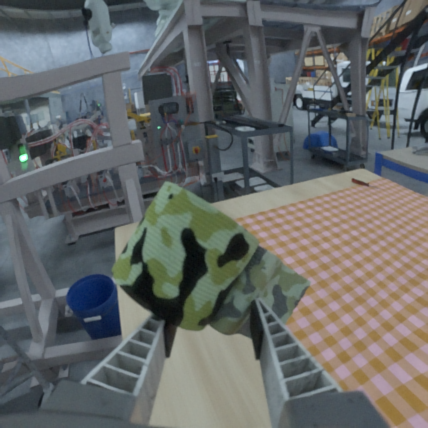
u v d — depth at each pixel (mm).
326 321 390
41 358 1015
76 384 59
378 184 859
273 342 99
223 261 108
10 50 14339
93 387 59
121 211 2623
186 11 2447
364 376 281
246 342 385
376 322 356
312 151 3922
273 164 3740
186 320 106
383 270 464
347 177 947
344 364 305
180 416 275
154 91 2273
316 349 345
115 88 1118
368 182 884
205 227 105
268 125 2196
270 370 85
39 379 931
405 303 372
